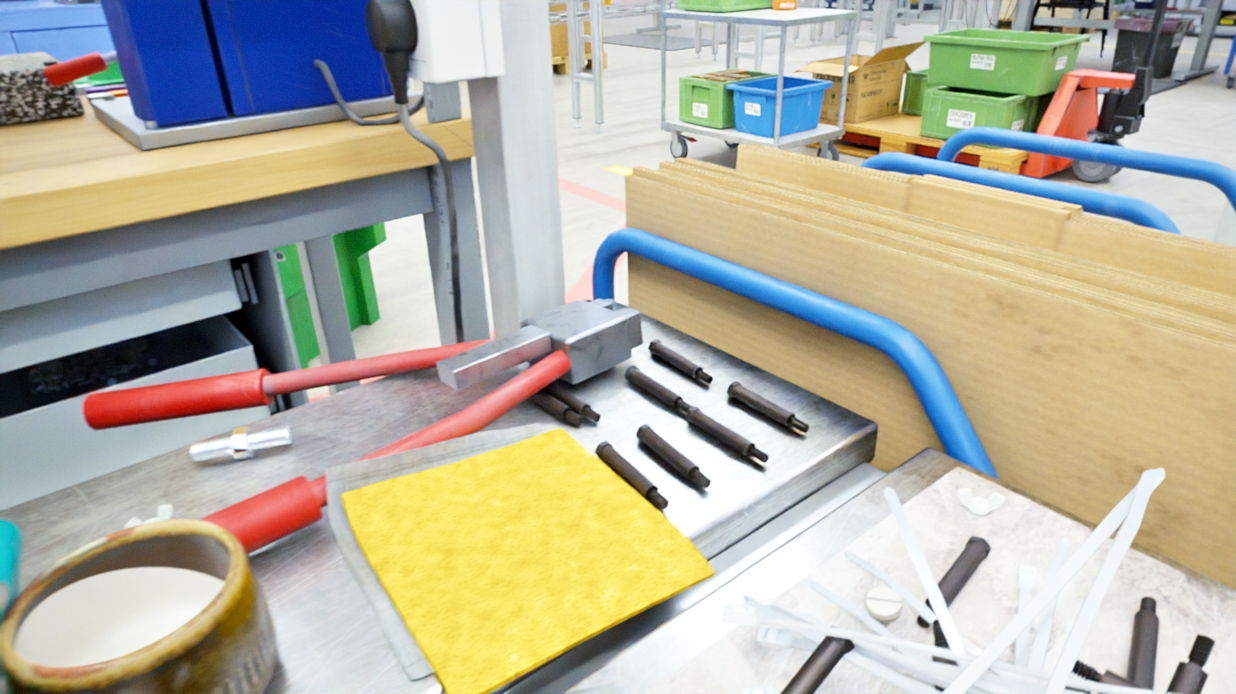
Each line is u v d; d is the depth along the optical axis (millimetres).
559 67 7003
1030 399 479
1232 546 417
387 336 2386
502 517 424
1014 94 3756
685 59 7627
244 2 631
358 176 655
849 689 326
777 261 601
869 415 579
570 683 361
